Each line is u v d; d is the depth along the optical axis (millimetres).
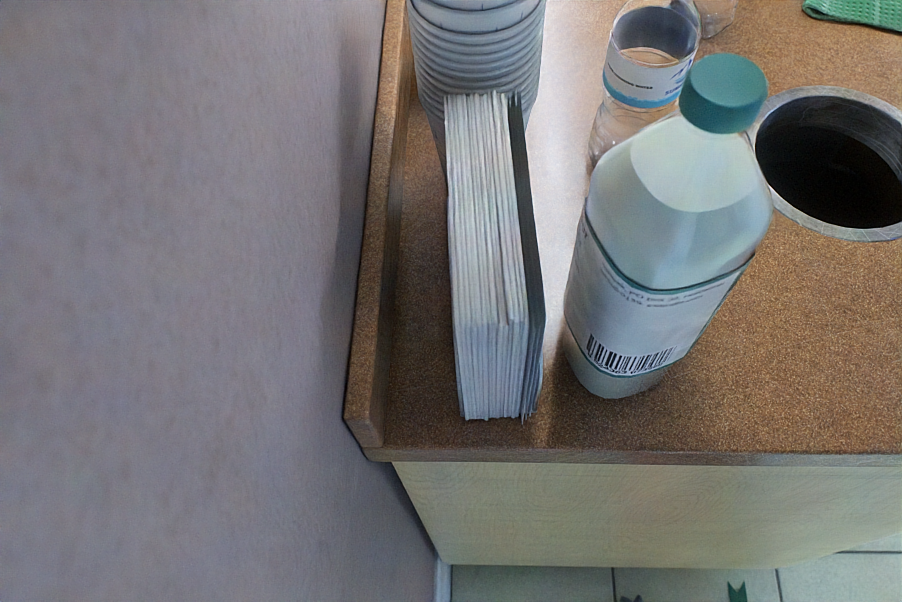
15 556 134
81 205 157
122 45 174
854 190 861
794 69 649
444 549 1023
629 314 374
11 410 133
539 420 492
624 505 701
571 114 631
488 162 398
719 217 312
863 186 848
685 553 1010
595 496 665
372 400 438
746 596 1239
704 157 324
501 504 710
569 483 617
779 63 653
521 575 1271
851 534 841
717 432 484
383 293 482
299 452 336
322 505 382
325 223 387
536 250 369
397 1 610
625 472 576
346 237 443
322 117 382
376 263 479
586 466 561
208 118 228
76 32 154
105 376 167
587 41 676
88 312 160
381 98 554
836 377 501
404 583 747
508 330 357
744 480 592
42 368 143
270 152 292
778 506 690
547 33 683
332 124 406
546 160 606
